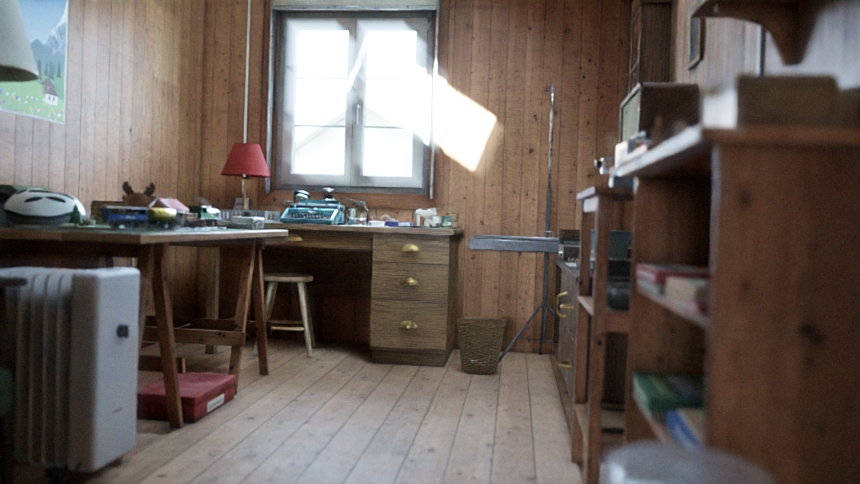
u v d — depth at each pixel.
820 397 1.067
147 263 2.338
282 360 3.921
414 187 4.478
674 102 2.444
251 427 2.660
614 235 2.798
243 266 3.256
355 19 4.507
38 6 3.010
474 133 4.428
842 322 1.061
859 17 1.377
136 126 3.842
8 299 1.957
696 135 1.080
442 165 4.437
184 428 2.616
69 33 3.232
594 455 1.934
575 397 2.389
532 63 4.380
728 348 1.082
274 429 2.648
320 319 4.563
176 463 2.245
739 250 1.078
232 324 3.519
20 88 2.922
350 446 2.484
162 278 2.435
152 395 2.694
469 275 4.446
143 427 2.607
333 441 2.532
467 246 4.445
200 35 4.570
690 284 1.329
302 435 2.588
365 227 3.854
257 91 4.589
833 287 1.062
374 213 4.511
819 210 1.063
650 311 1.824
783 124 1.082
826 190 1.061
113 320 2.005
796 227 1.067
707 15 1.808
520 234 4.405
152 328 3.209
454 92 4.439
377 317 3.877
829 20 1.513
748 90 1.089
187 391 2.757
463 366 3.776
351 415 2.878
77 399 1.934
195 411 2.688
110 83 3.578
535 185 4.389
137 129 3.854
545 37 4.368
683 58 2.877
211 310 4.012
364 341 4.532
